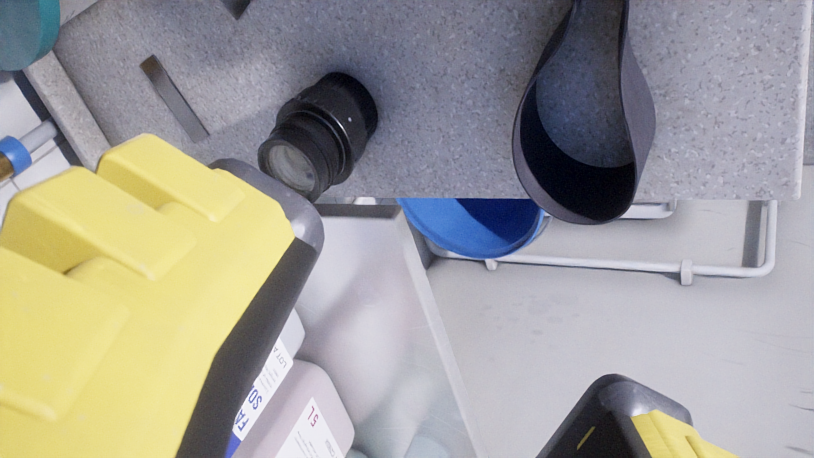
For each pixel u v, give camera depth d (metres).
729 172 0.349
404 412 0.678
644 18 0.320
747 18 0.299
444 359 0.587
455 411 0.629
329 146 0.396
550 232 1.258
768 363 0.881
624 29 0.278
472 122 0.408
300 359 0.714
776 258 1.018
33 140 0.584
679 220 1.160
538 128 0.379
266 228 0.054
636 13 0.321
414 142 0.441
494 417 0.966
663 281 1.061
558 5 0.336
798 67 0.301
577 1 0.284
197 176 0.054
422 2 0.373
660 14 0.316
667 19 0.315
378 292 0.568
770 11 0.293
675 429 0.066
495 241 1.052
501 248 1.030
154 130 0.576
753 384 0.865
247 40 0.456
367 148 0.465
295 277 0.053
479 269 1.245
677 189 0.369
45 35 0.361
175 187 0.050
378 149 0.461
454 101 0.405
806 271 0.978
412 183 0.466
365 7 0.393
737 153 0.340
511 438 0.928
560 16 0.340
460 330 1.133
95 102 0.593
